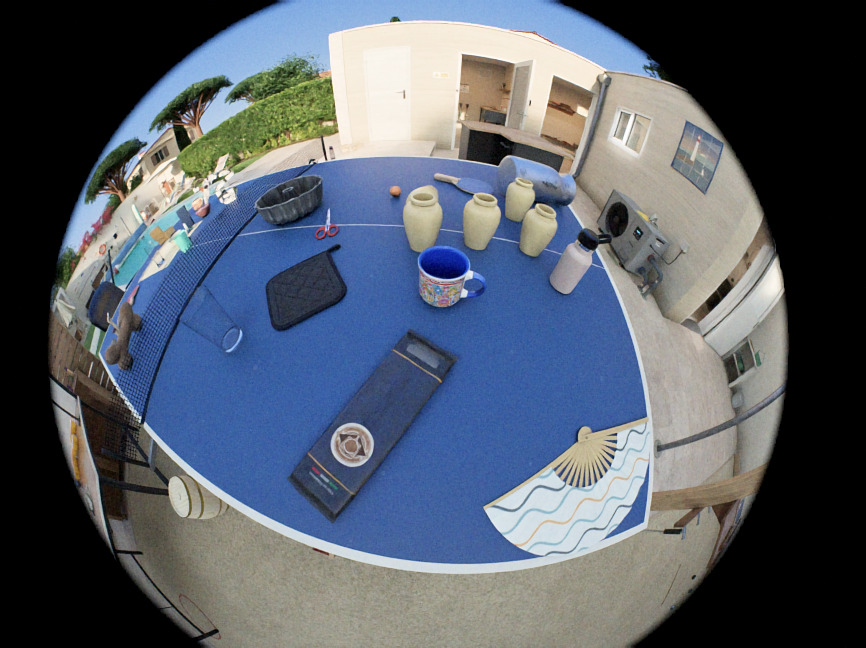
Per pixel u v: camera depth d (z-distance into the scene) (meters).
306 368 0.392
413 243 0.512
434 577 0.697
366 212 0.635
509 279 0.501
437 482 0.308
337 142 3.822
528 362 0.402
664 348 1.283
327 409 0.359
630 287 1.608
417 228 0.459
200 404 0.342
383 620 0.538
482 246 0.534
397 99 2.317
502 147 1.371
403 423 0.331
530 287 0.492
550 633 0.352
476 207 0.447
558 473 0.302
